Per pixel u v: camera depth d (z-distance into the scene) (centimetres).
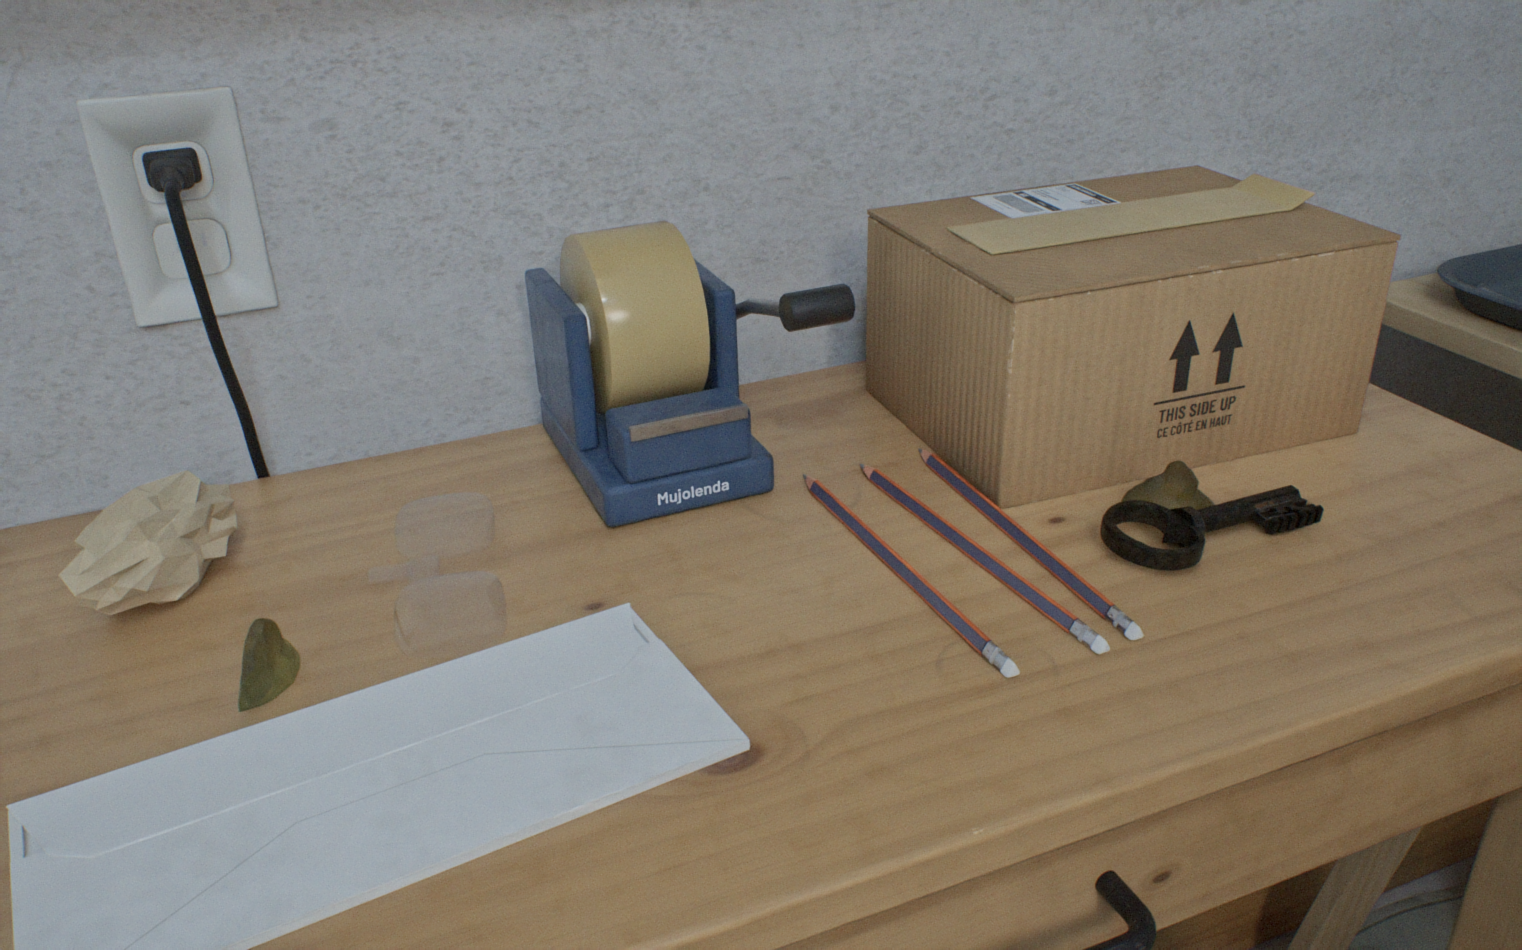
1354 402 66.2
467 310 70.9
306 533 61.5
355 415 71.0
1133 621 51.3
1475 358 85.1
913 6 73.5
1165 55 81.8
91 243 62.1
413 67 64.4
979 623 52.7
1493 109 95.2
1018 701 48.0
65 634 54.3
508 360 73.1
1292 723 46.4
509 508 63.0
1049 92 79.6
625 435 58.9
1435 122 93.5
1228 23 82.6
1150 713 47.1
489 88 66.3
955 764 44.9
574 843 42.0
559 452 68.5
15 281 61.5
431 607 55.2
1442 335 87.2
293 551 59.9
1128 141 83.5
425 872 40.7
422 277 69.1
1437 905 134.8
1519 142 97.8
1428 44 90.0
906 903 44.3
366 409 71.1
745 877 40.4
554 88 67.6
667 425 59.2
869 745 46.0
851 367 77.8
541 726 46.8
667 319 61.3
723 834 42.2
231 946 38.1
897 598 54.6
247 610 55.5
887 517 60.9
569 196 70.4
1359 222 64.3
